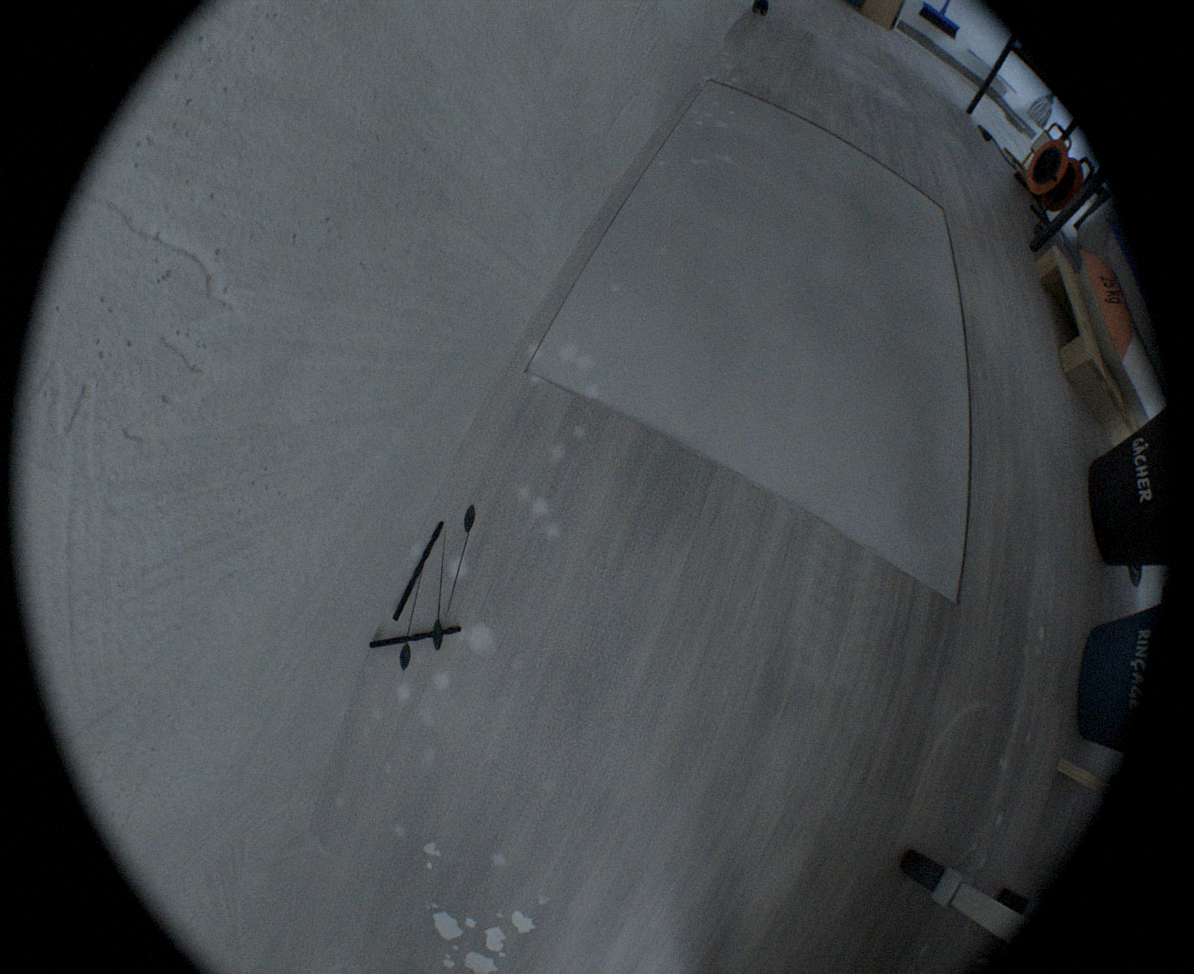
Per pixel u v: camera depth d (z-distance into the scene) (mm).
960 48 863
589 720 307
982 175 601
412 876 261
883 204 494
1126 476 262
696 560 341
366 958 225
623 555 342
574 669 318
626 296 415
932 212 508
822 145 530
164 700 105
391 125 133
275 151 90
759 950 239
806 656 319
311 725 246
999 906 113
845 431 380
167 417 91
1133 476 243
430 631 320
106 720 68
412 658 316
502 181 241
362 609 286
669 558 341
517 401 377
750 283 426
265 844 194
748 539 346
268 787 197
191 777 120
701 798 288
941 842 254
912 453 376
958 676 306
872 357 406
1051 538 344
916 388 398
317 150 107
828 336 411
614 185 455
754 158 499
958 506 360
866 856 261
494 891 262
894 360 407
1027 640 310
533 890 264
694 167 483
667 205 457
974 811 258
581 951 245
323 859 256
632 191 463
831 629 325
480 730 303
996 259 490
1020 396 403
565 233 387
